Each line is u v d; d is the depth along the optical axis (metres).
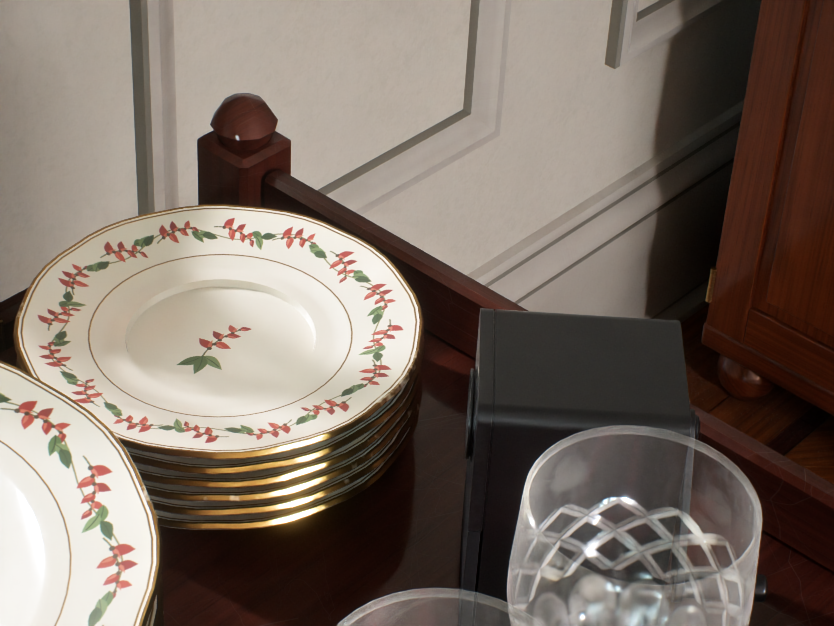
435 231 1.784
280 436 0.769
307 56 1.536
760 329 1.976
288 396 0.799
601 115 1.915
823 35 1.775
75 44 1.343
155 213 0.879
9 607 0.655
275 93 1.527
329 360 0.818
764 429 2.045
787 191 1.879
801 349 1.950
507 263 1.887
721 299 1.994
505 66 1.722
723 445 0.809
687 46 1.982
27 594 0.653
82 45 1.348
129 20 1.371
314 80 1.556
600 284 2.024
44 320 0.820
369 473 0.808
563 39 1.803
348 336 0.828
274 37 1.496
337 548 0.798
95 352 0.812
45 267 0.844
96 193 1.424
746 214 1.923
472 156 1.775
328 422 0.777
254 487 0.777
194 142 1.480
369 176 1.657
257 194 0.947
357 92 1.605
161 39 1.382
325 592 0.778
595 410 0.695
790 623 0.777
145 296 0.846
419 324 0.826
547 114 1.839
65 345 0.811
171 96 1.428
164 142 1.432
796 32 1.791
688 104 2.038
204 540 0.798
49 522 0.673
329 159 1.616
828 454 2.019
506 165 1.825
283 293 0.852
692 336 2.161
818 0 1.767
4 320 0.910
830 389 1.947
